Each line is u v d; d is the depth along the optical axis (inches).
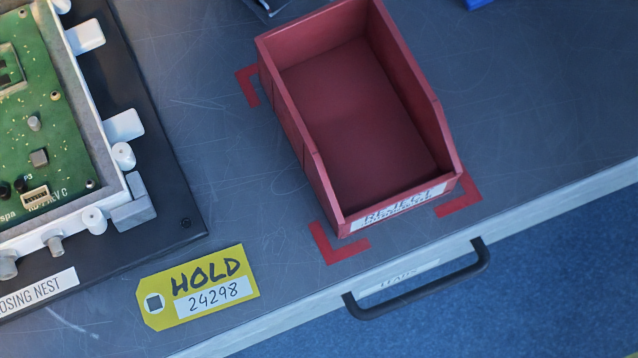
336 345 61.75
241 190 31.00
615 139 29.48
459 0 31.96
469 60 31.17
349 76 31.54
